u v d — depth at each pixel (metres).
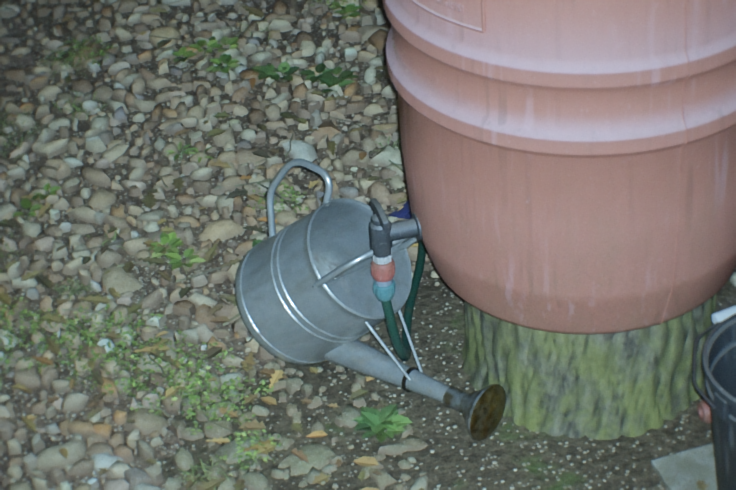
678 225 2.634
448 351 3.137
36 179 3.698
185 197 3.597
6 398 3.119
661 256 2.659
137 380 3.097
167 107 3.916
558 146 2.532
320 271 3.192
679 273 2.692
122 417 3.050
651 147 2.532
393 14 2.637
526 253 2.665
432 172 2.710
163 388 3.112
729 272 2.807
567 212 2.604
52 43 4.151
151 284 3.382
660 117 2.524
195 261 3.384
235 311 3.273
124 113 3.873
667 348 2.886
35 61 4.111
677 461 2.858
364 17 4.158
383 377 3.018
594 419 2.921
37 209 3.553
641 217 2.608
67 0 4.353
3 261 3.452
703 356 2.646
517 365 2.911
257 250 3.086
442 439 2.953
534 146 2.543
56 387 3.121
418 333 3.184
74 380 3.106
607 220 2.605
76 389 3.135
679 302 2.746
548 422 2.932
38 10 4.294
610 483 2.840
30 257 3.476
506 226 2.652
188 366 3.120
